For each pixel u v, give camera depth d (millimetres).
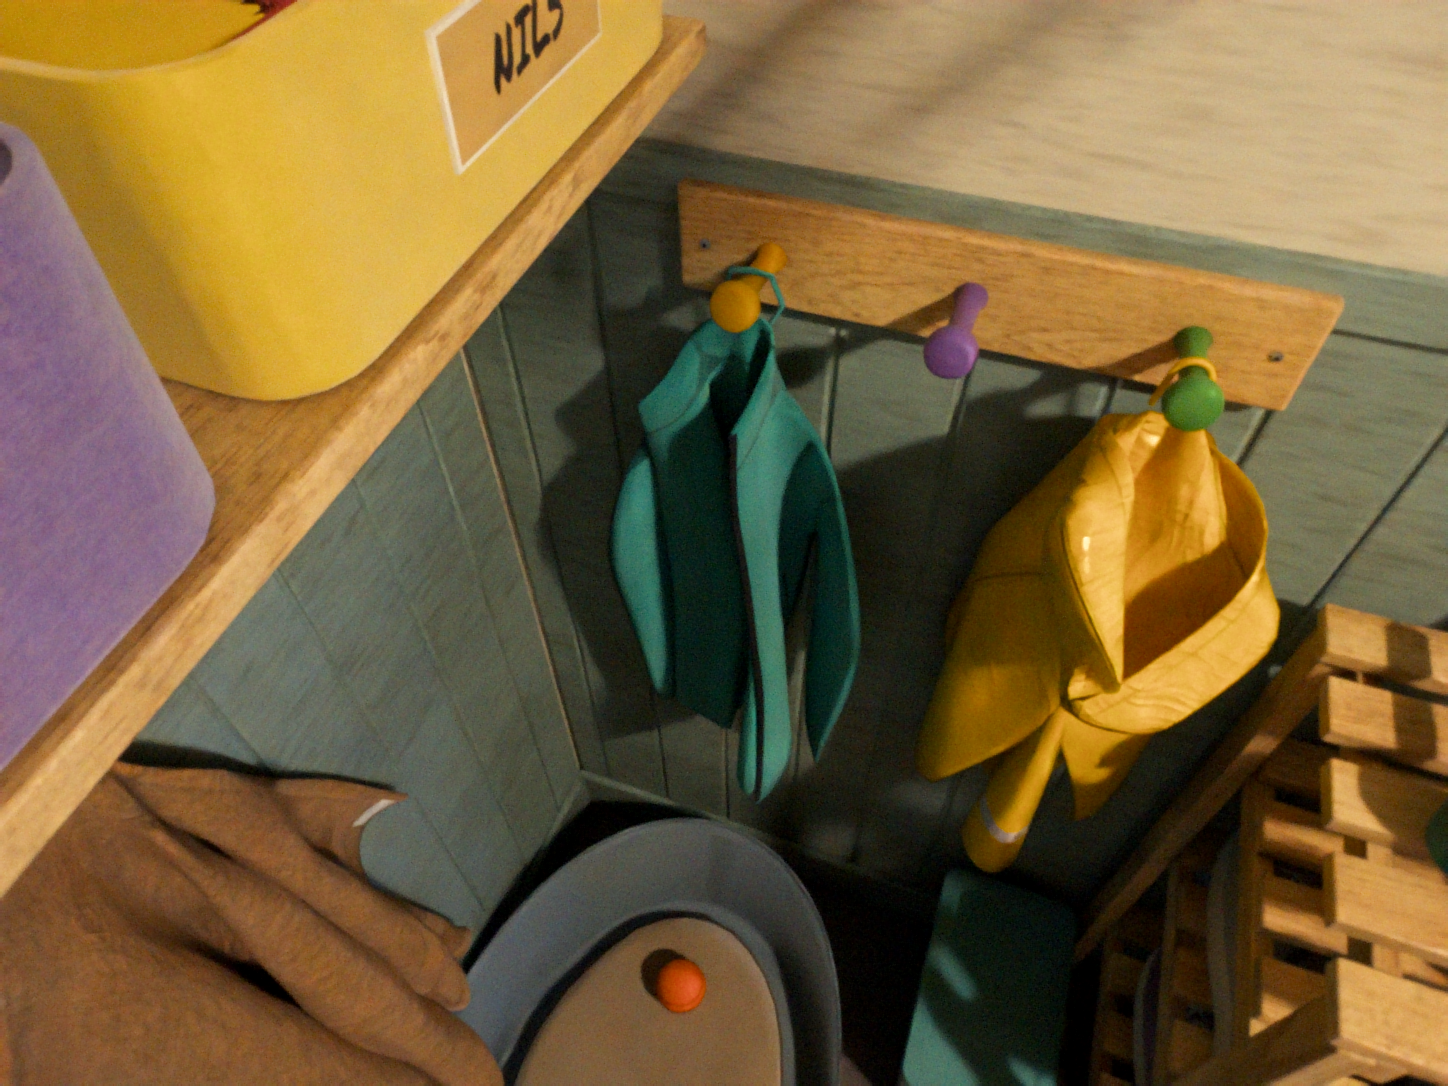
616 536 825
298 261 294
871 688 1018
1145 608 596
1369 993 521
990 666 762
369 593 809
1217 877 891
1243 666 561
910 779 1133
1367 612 706
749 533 706
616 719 1299
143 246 281
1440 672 646
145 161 256
